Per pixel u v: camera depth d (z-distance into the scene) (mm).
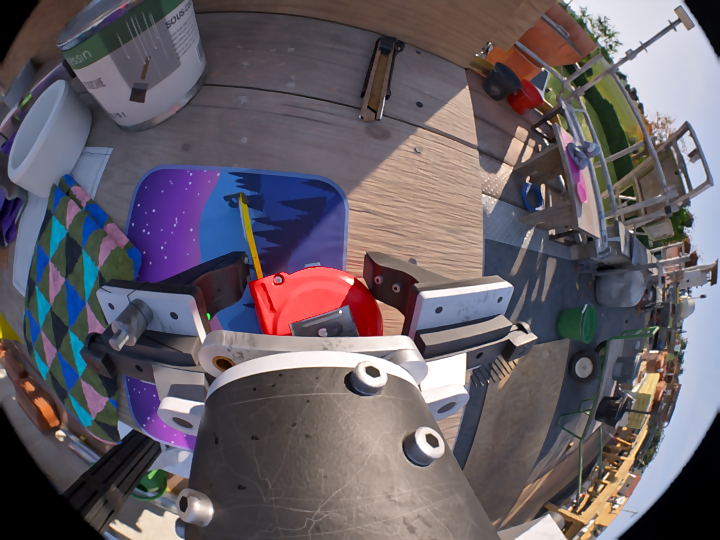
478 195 204
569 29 1074
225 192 147
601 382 969
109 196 119
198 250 135
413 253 175
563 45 1054
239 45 174
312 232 158
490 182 1354
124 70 76
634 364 830
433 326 76
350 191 172
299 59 187
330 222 162
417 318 74
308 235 156
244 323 134
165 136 141
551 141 1714
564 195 1391
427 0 166
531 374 1168
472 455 954
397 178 184
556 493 1045
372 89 192
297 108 175
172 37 89
